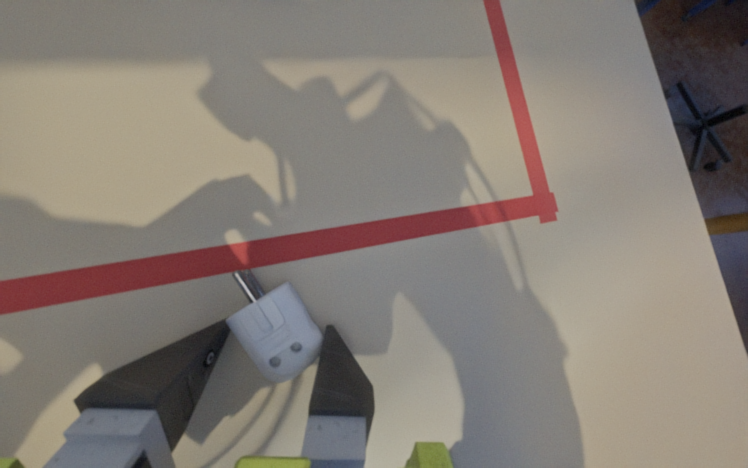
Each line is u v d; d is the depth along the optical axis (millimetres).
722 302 248
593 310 214
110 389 92
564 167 227
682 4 1690
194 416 145
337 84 190
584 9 260
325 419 98
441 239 192
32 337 134
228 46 176
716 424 227
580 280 215
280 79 181
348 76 193
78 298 140
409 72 205
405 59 206
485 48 225
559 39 247
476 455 177
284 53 185
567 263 214
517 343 195
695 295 241
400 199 189
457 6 225
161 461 98
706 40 1696
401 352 175
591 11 262
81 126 151
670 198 251
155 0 170
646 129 257
